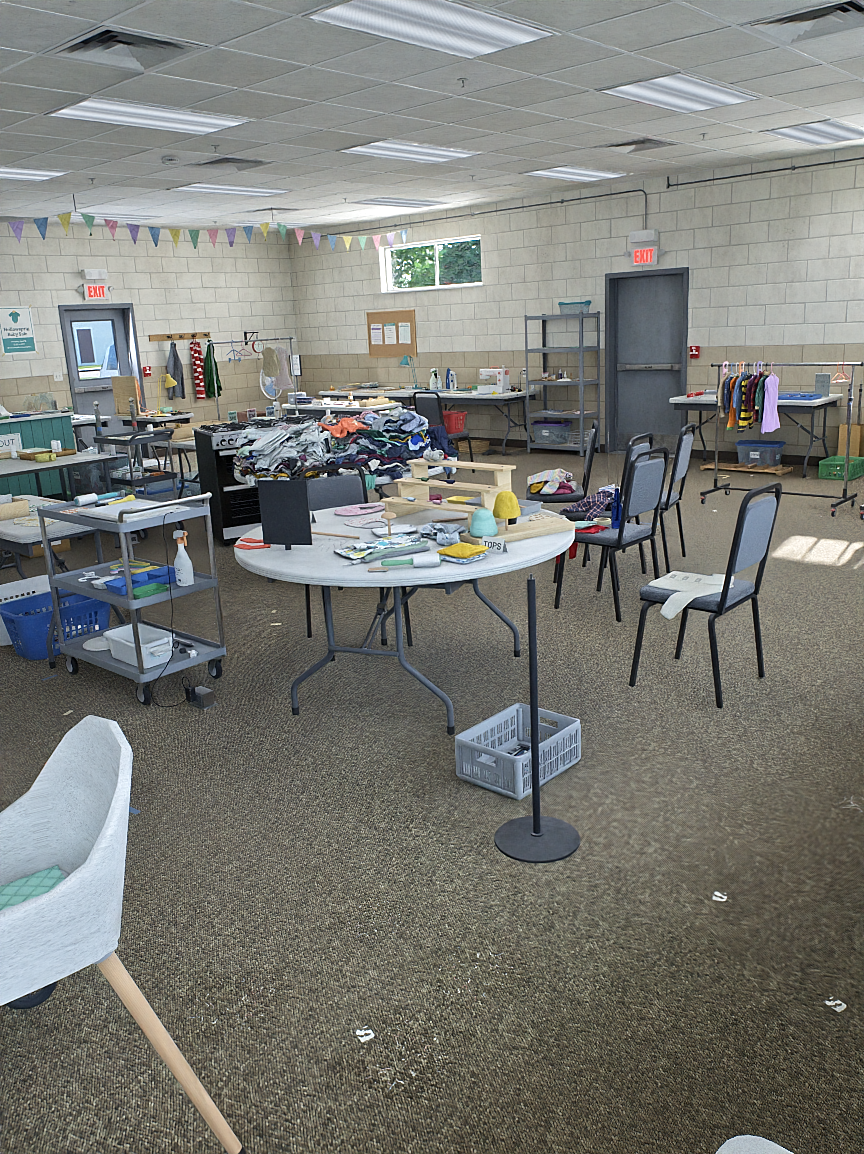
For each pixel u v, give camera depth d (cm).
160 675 432.8
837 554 631.6
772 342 969.7
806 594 549.5
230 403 1381.1
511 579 612.4
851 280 905.7
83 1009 241.2
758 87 609.8
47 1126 206.0
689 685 426.8
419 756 371.2
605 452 1131.6
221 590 622.1
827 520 729.6
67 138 654.8
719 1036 221.4
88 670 485.9
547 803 330.6
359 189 982.1
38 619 496.7
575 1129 198.3
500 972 246.8
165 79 516.2
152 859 308.3
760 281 963.6
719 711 397.9
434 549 389.9
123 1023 235.6
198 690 431.6
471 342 1230.5
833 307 922.4
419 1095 209.1
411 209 1184.2
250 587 625.6
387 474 582.9
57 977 172.7
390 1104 207.1
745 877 282.1
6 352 1131.3
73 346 1208.2
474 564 363.1
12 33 425.5
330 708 422.0
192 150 722.6
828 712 391.5
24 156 711.8
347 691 440.4
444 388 1279.4
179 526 809.1
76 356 1212.7
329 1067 218.3
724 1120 198.6
